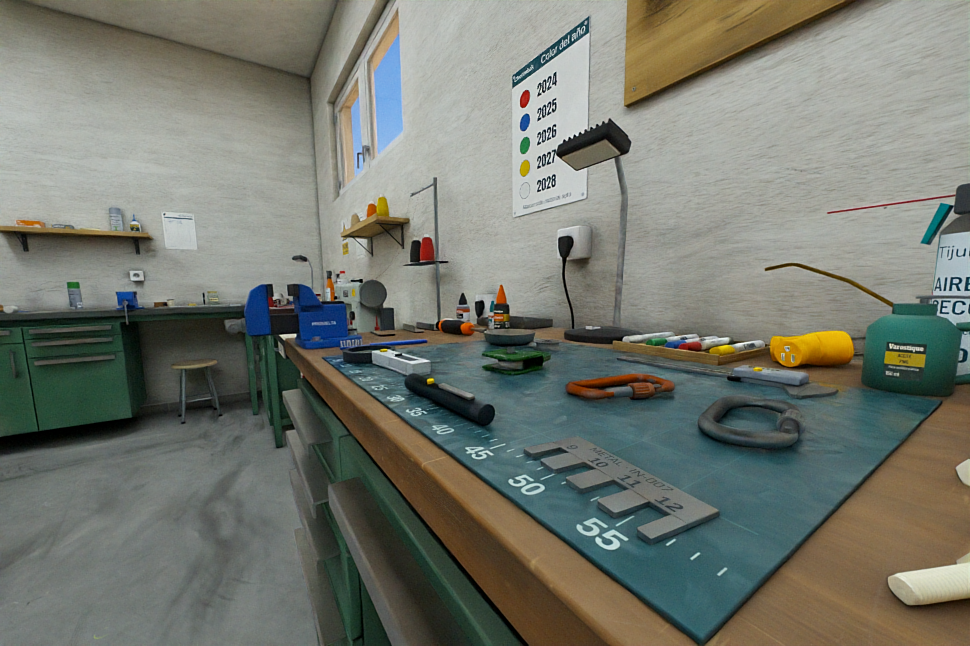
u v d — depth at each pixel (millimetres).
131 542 1531
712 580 137
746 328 669
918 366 360
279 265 3540
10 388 2322
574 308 1005
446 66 1455
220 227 3267
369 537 325
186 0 2569
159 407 3154
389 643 583
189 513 1725
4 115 2559
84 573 1365
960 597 126
